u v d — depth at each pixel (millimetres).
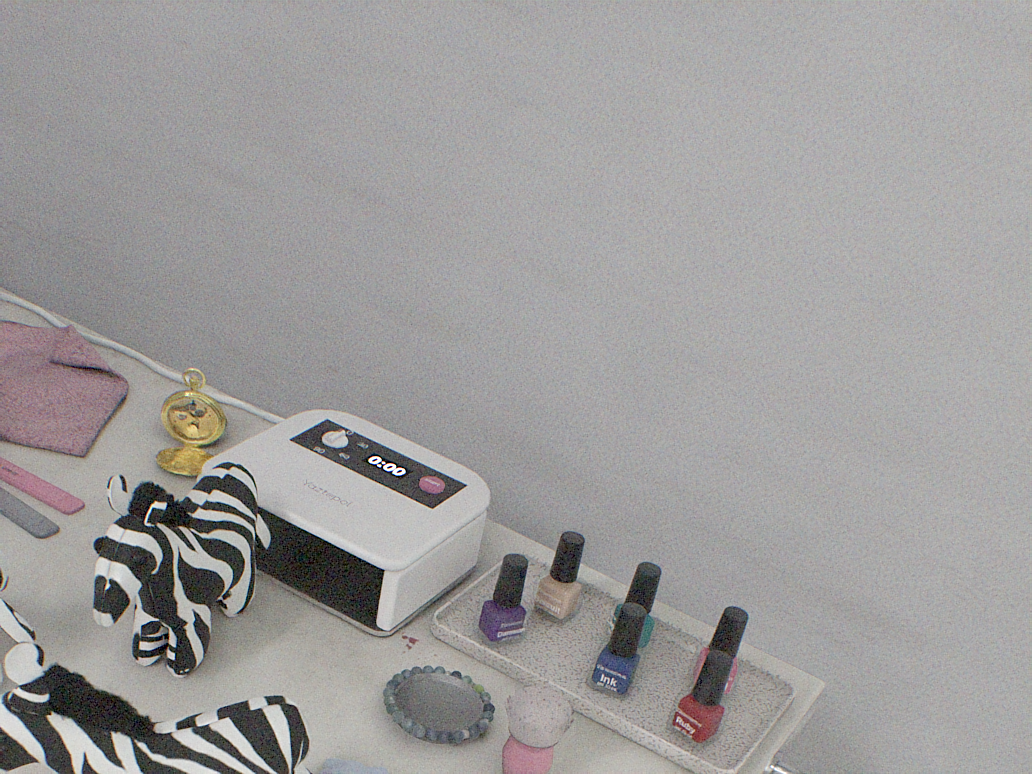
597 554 1153
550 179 1005
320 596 921
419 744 832
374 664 885
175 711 820
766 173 917
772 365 984
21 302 1184
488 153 1022
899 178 872
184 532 777
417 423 1188
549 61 960
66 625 866
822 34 853
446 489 945
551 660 911
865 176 883
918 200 872
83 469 1006
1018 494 932
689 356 1016
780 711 892
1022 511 937
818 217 913
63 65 1201
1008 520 945
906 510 983
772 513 1044
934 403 933
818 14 849
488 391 1130
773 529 1050
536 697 786
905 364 930
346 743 823
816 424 988
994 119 824
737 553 1078
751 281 961
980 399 914
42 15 1185
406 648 903
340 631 905
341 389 1215
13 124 1269
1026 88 806
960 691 1031
